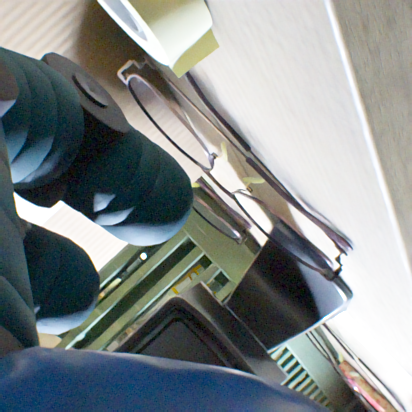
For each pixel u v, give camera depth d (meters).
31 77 0.119
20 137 0.116
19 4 0.438
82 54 0.488
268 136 0.417
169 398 0.063
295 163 0.413
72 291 0.140
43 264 0.138
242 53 0.339
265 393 0.064
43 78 0.122
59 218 0.572
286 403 0.064
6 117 0.113
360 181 0.338
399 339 0.562
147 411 0.062
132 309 0.860
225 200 0.787
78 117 0.127
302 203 0.478
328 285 0.576
